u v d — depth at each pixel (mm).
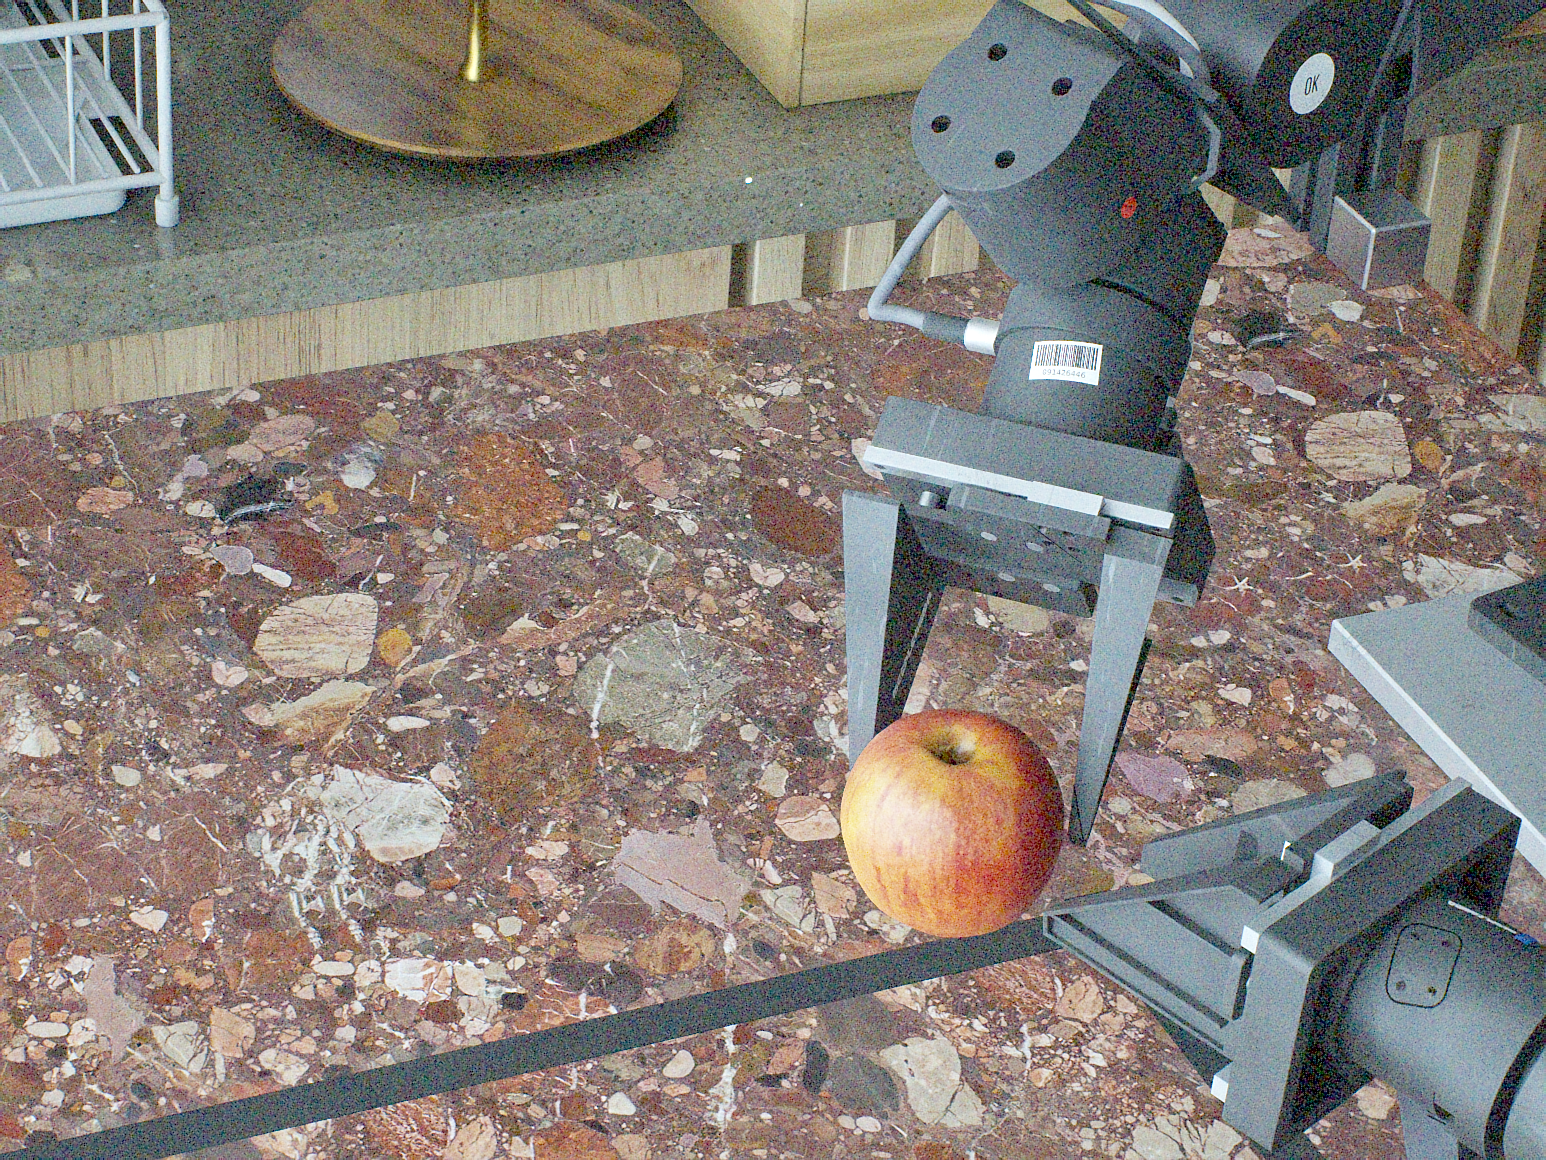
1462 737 1634
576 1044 1458
